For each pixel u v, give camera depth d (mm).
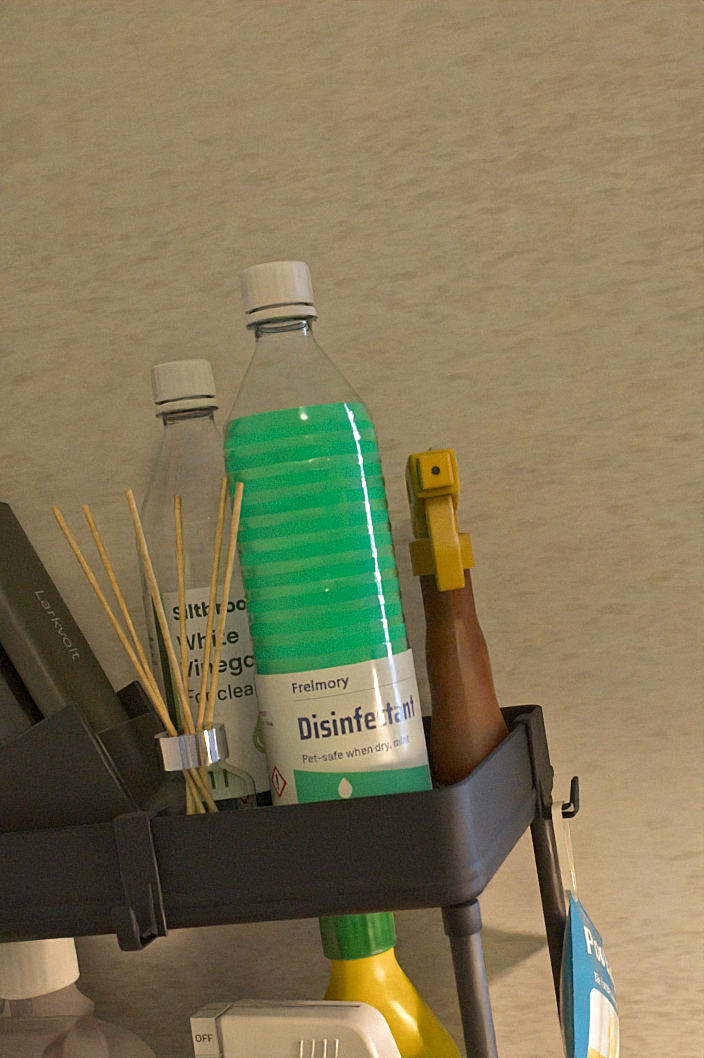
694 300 735
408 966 784
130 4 806
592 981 658
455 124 763
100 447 819
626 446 746
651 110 738
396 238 773
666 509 742
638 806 751
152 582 568
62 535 826
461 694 675
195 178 800
